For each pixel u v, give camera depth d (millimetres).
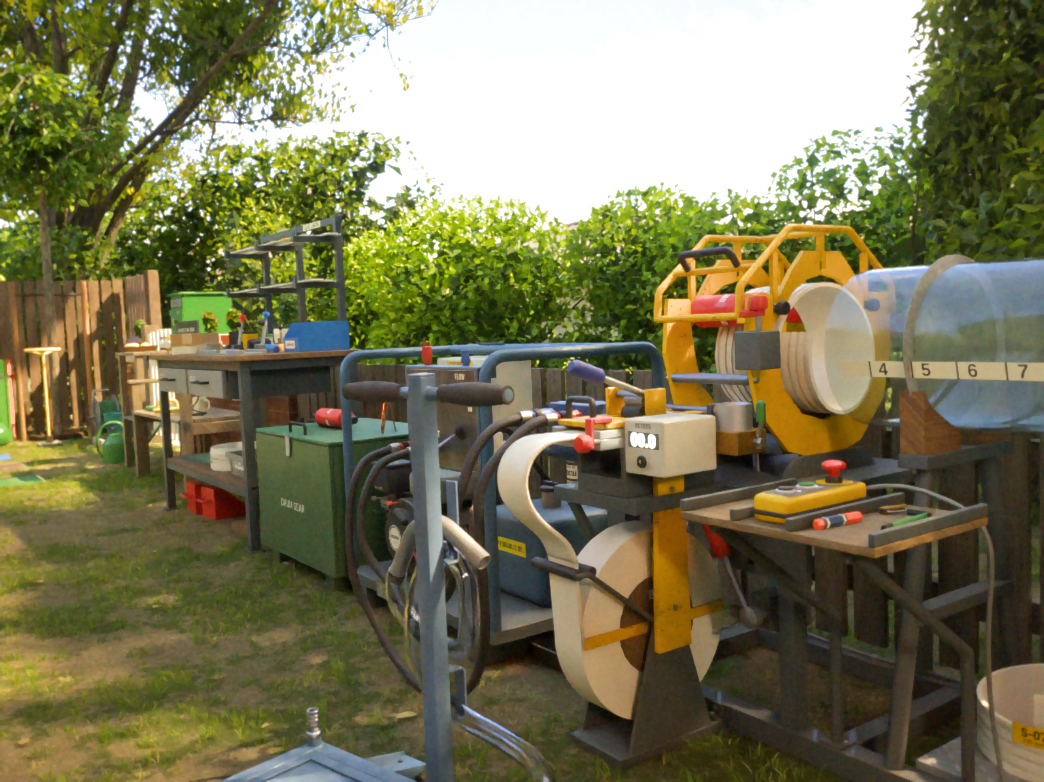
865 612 2339
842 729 1783
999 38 3990
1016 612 2028
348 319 9795
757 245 6981
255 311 10038
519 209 8396
